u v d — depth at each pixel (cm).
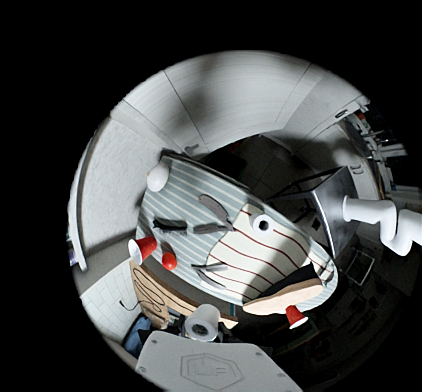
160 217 27.5
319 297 40.1
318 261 34.3
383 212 10.4
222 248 30.6
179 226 28.6
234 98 10.0
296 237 31.5
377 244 73.6
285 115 21.1
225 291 33.8
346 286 178.0
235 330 168.1
